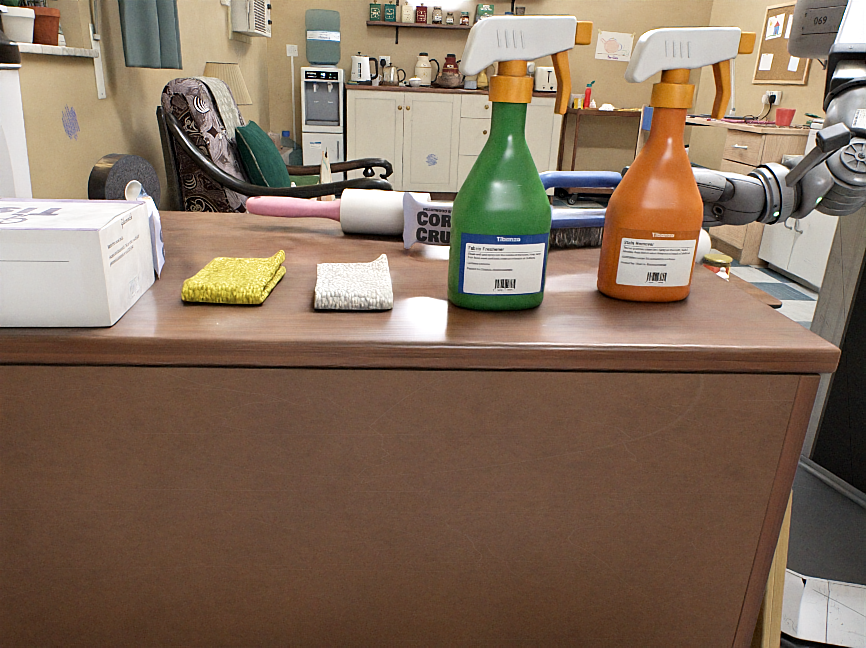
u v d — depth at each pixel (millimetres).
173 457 497
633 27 5447
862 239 1143
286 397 485
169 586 537
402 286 603
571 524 539
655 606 574
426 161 5287
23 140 635
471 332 500
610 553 551
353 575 544
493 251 526
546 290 609
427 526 531
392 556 539
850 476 1199
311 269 644
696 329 525
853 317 1169
